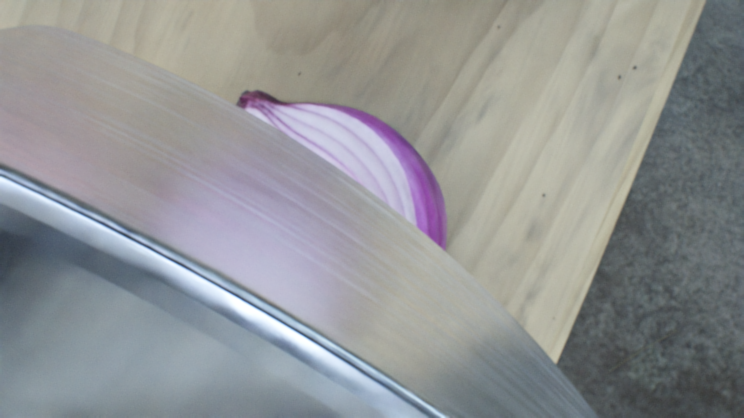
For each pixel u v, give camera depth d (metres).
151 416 0.084
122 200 0.088
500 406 0.101
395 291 0.118
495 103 0.468
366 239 0.137
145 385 0.083
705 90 1.366
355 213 0.152
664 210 1.352
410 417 0.084
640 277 1.344
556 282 0.461
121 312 0.083
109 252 0.082
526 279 0.461
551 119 0.467
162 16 0.472
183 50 0.470
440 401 0.087
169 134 0.127
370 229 0.147
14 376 0.083
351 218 0.145
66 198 0.082
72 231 0.082
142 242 0.082
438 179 0.465
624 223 1.350
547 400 0.126
